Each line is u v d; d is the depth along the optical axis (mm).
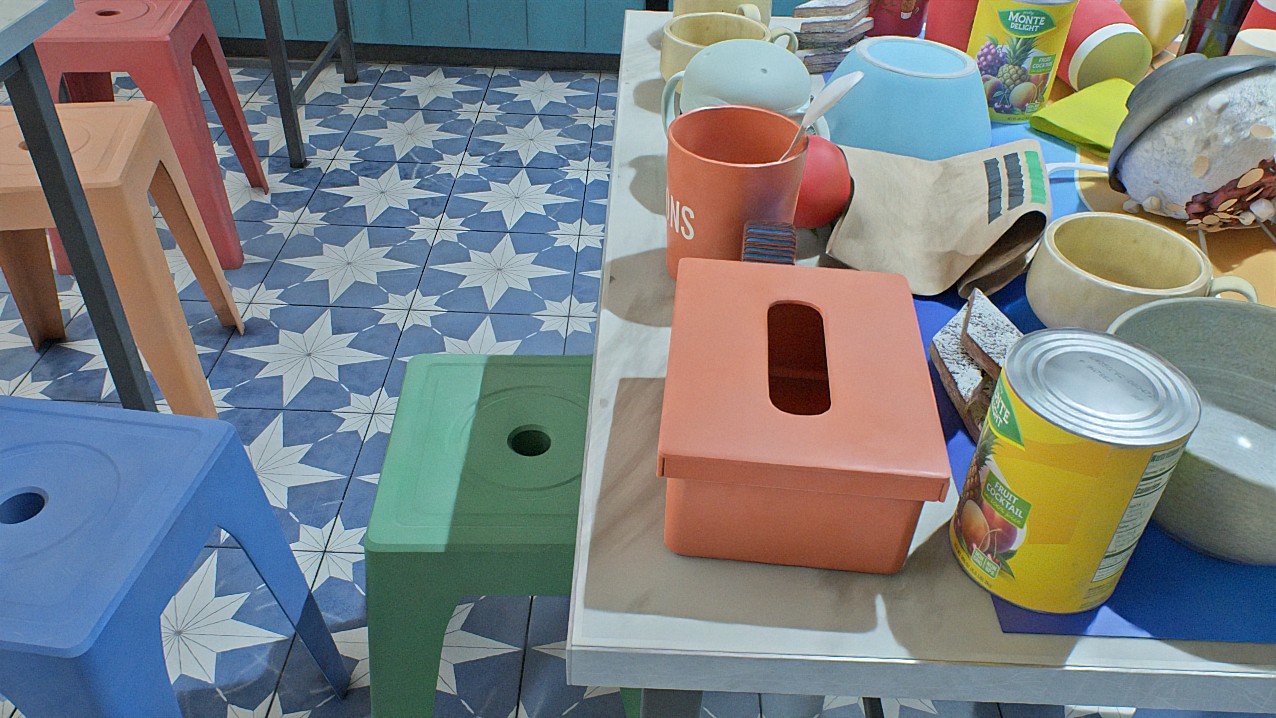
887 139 768
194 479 894
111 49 1724
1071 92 911
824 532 439
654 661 422
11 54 954
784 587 448
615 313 611
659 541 467
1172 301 513
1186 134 654
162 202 1638
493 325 1858
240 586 1361
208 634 1298
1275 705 432
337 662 1210
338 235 2089
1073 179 773
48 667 760
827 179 645
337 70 2779
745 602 440
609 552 460
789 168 576
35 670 764
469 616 1336
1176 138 659
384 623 891
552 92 2713
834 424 429
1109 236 617
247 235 2076
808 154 648
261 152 2373
